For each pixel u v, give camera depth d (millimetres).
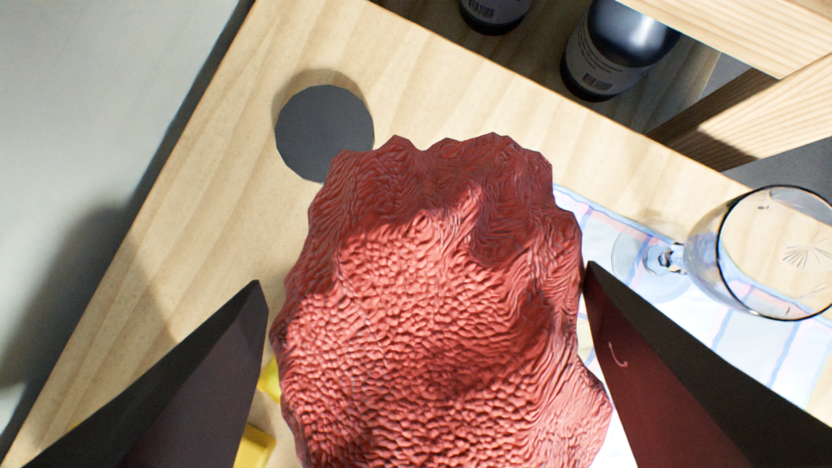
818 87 333
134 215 457
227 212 420
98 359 412
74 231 392
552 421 108
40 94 306
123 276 417
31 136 314
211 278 416
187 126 426
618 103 677
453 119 423
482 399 102
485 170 118
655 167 418
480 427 101
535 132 422
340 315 108
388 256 103
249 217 419
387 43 428
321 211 120
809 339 406
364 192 106
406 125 423
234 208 420
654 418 91
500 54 683
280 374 119
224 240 418
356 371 111
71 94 327
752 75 393
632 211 416
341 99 413
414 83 426
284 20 431
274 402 408
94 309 415
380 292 104
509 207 113
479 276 104
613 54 540
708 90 1286
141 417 82
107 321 414
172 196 421
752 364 406
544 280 109
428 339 107
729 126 426
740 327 408
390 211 105
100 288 416
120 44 346
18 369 407
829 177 1267
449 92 425
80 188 376
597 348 112
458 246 105
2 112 288
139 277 417
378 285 104
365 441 109
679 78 678
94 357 413
